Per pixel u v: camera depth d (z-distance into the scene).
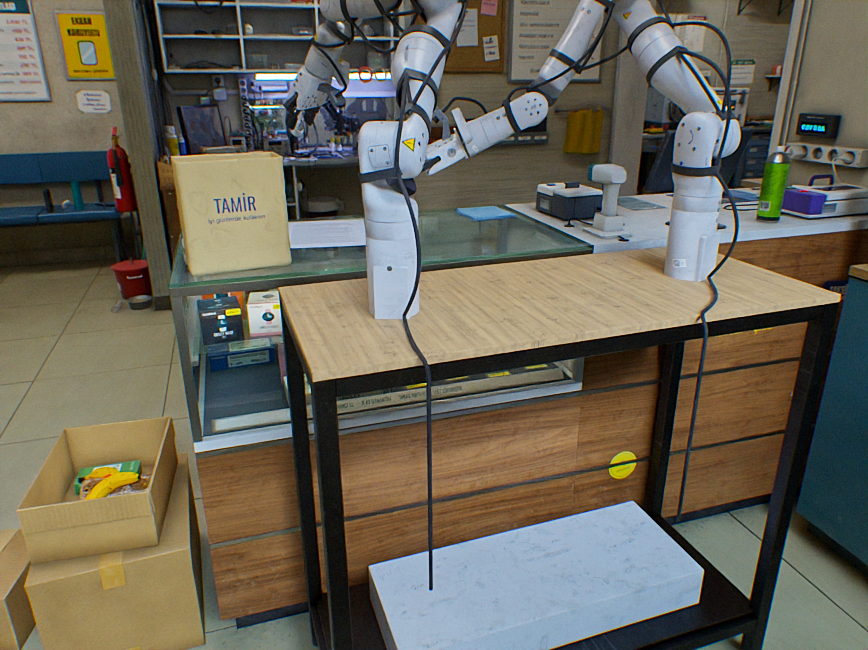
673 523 2.047
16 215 4.417
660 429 1.780
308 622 1.694
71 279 4.561
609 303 1.210
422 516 1.680
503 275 1.382
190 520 1.667
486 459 1.681
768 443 1.989
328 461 0.995
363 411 1.546
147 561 1.499
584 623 1.437
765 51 6.244
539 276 1.373
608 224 1.629
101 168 4.762
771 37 6.213
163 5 4.557
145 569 1.505
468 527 1.739
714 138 1.231
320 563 1.631
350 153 4.959
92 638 1.514
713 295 1.249
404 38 1.161
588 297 1.243
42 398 2.881
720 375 1.833
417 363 0.990
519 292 1.274
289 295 1.265
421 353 0.982
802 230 1.745
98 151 4.732
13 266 4.880
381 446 1.570
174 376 3.082
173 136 4.222
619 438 1.797
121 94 3.506
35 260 4.922
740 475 1.999
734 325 1.186
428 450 1.001
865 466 1.733
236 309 1.445
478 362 1.028
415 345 1.008
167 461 1.690
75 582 1.454
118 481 1.581
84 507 1.454
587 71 3.126
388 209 1.072
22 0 4.376
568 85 3.133
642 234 1.662
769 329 1.831
